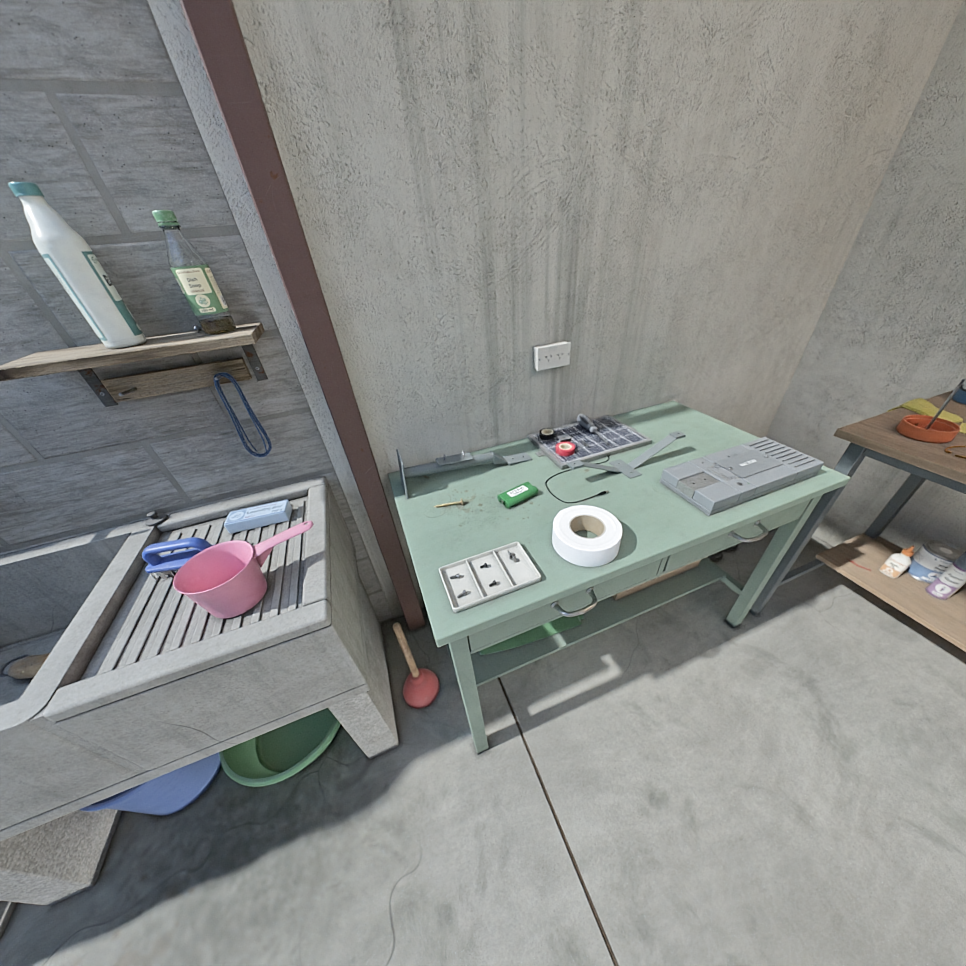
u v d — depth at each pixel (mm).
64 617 974
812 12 897
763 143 1031
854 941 795
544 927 842
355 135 717
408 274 882
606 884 890
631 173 944
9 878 808
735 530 943
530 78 768
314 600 699
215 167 672
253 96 584
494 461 1115
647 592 1343
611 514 835
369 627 1248
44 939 883
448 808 1030
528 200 891
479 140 793
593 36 769
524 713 1219
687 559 931
